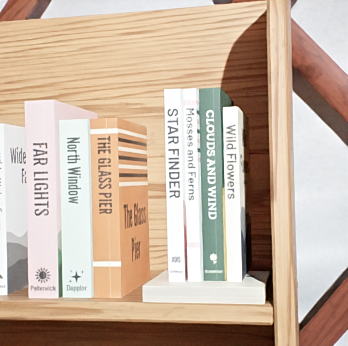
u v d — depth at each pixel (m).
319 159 0.823
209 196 0.591
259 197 0.739
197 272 0.591
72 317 0.579
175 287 0.565
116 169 0.594
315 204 0.828
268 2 0.541
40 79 0.796
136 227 0.650
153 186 0.766
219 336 0.749
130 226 0.628
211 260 0.590
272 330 0.736
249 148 0.742
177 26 0.760
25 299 0.600
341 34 0.814
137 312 0.566
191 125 0.593
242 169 0.615
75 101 0.787
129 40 0.772
